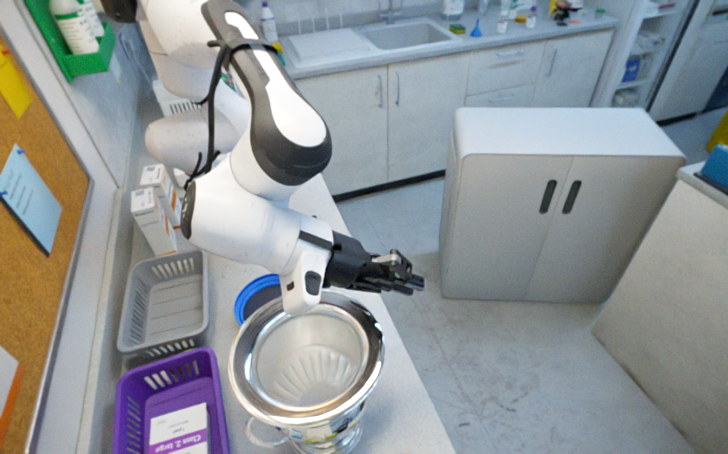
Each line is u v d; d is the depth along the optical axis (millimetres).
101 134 1203
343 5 2489
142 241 1179
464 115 1760
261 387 583
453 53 2285
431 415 794
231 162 528
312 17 2288
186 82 808
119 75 1585
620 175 1567
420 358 1908
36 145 802
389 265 566
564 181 1603
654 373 1676
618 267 1901
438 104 2466
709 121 3408
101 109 1264
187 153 893
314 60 2170
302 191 1329
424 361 1896
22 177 718
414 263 2343
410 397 821
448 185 1913
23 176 722
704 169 1301
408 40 2610
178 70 790
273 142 455
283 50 2282
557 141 1585
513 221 1757
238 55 482
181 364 826
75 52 1062
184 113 896
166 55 770
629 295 1694
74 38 1039
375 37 2531
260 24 2405
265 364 660
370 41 2535
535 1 2706
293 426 530
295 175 477
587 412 1705
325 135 487
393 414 798
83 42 1052
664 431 1641
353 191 2764
